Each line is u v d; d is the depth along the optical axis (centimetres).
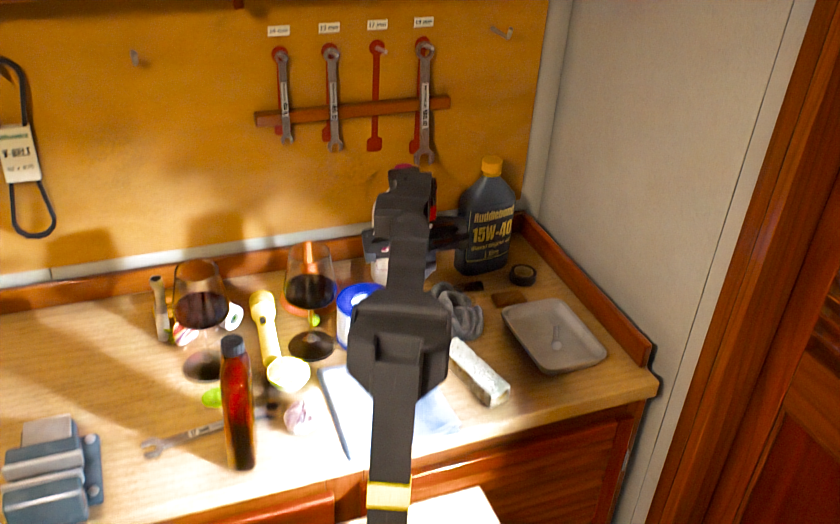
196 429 121.9
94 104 129.1
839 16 97.0
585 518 154.5
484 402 131.4
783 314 125.1
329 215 157.0
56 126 128.9
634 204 144.3
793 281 120.5
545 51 156.3
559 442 137.1
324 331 144.6
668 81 130.2
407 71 146.2
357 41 139.6
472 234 155.8
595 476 147.3
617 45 141.6
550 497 145.7
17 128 123.3
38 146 129.5
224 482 114.8
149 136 135.3
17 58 121.3
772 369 129.2
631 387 136.8
